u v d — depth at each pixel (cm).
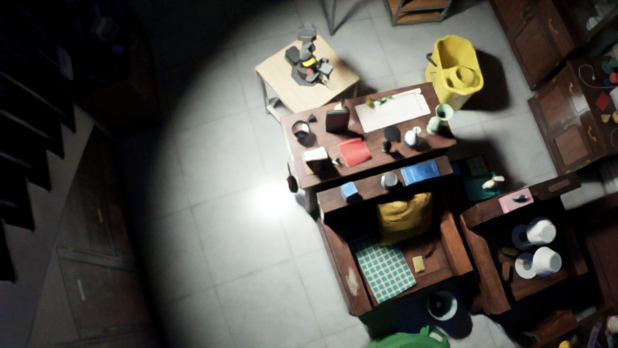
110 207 214.1
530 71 343.4
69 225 156.2
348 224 254.4
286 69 231.3
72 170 170.6
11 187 123.8
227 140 274.4
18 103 182.8
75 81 182.8
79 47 185.4
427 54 309.3
